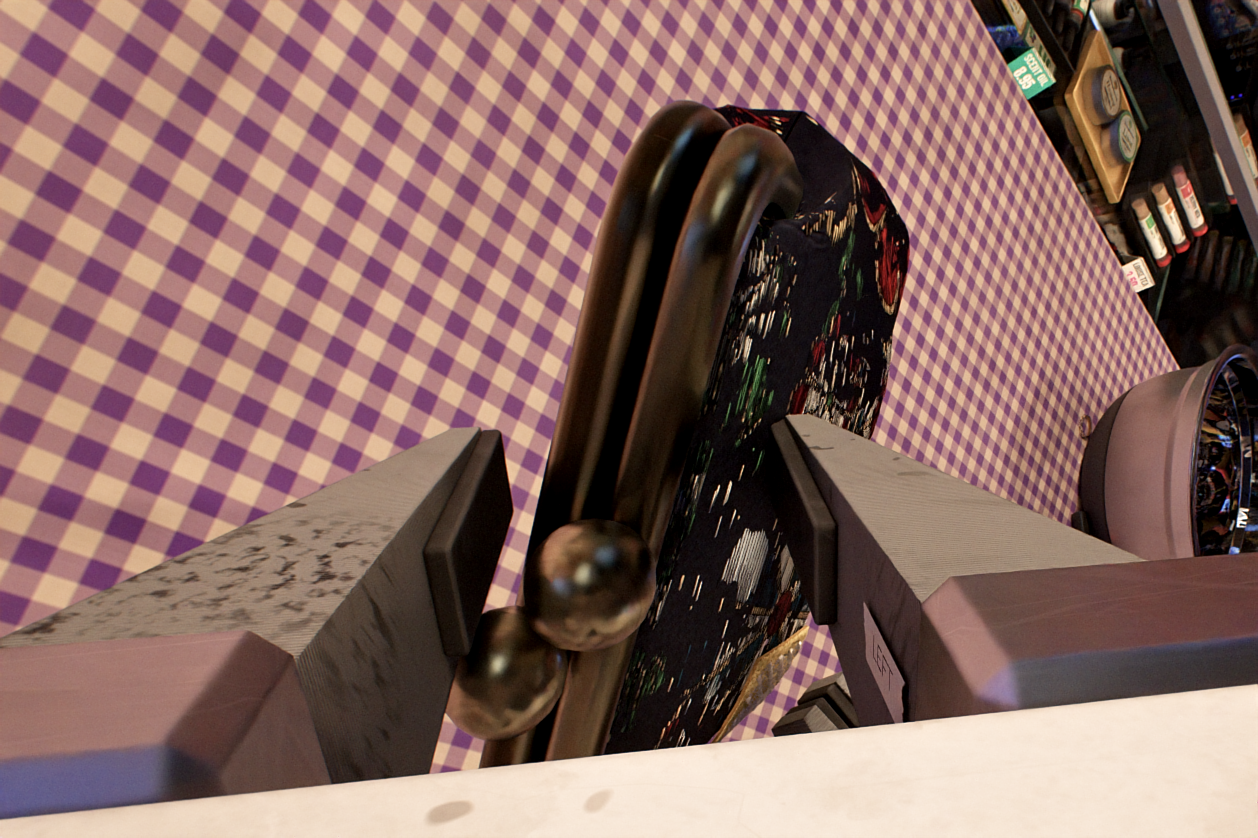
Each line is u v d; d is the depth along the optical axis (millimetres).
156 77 306
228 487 331
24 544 290
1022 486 768
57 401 293
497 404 407
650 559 82
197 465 323
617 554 78
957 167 662
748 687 131
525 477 420
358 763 54
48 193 288
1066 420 819
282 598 54
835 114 560
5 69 278
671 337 80
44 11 284
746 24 501
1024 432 764
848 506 73
